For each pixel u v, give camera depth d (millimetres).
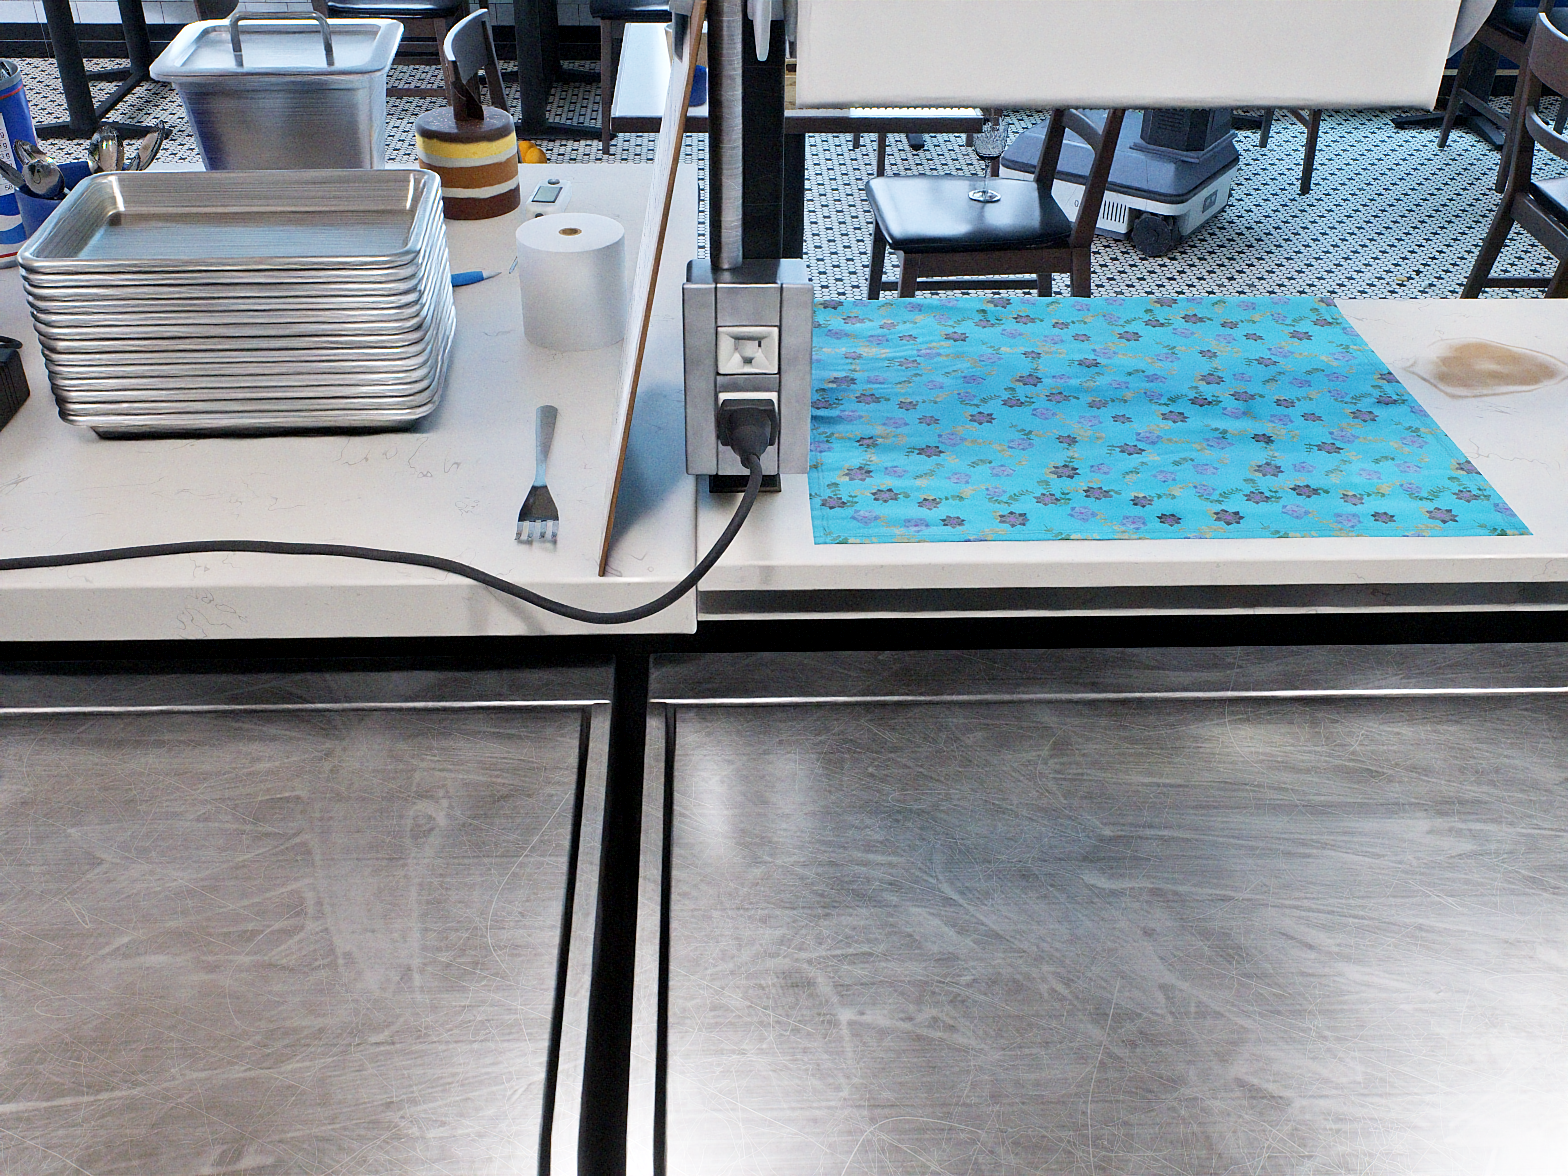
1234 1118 669
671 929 756
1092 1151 659
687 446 860
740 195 810
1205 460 970
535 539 901
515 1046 695
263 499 935
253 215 1044
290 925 755
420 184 1052
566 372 1086
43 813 819
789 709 902
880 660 942
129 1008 711
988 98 654
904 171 4884
